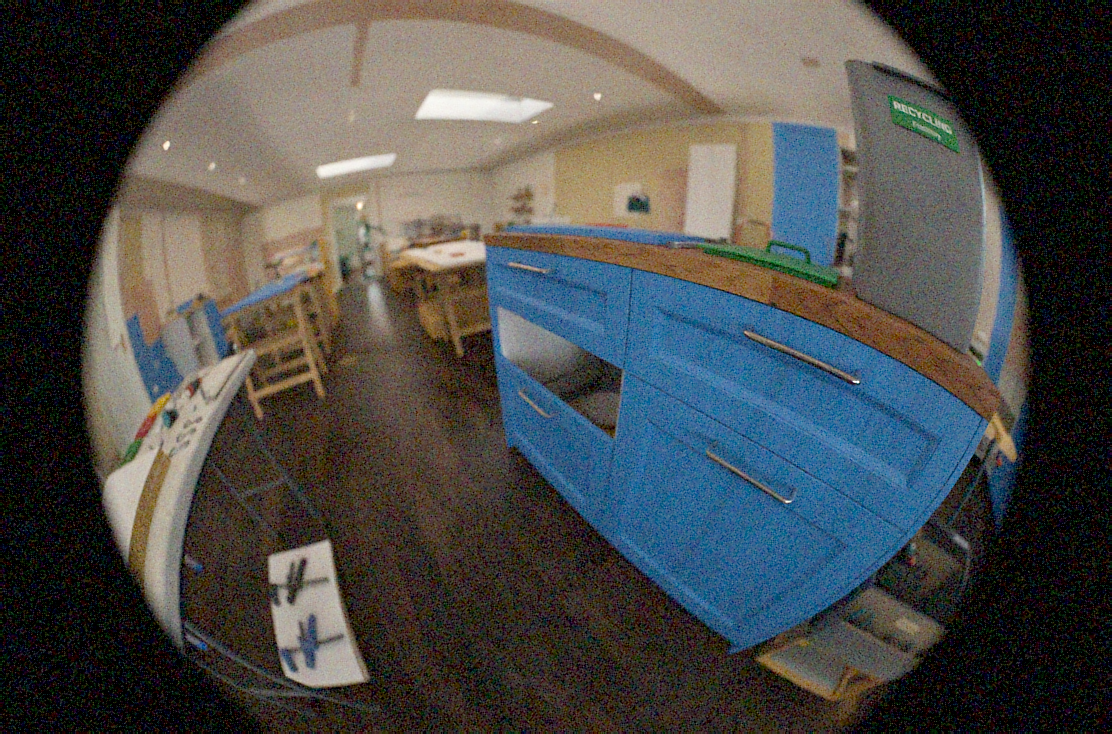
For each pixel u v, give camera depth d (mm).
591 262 549
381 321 3000
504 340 1068
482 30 976
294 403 1548
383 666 415
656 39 1040
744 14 484
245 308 1208
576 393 1379
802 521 311
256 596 416
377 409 1550
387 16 564
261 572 519
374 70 1114
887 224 165
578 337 655
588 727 318
